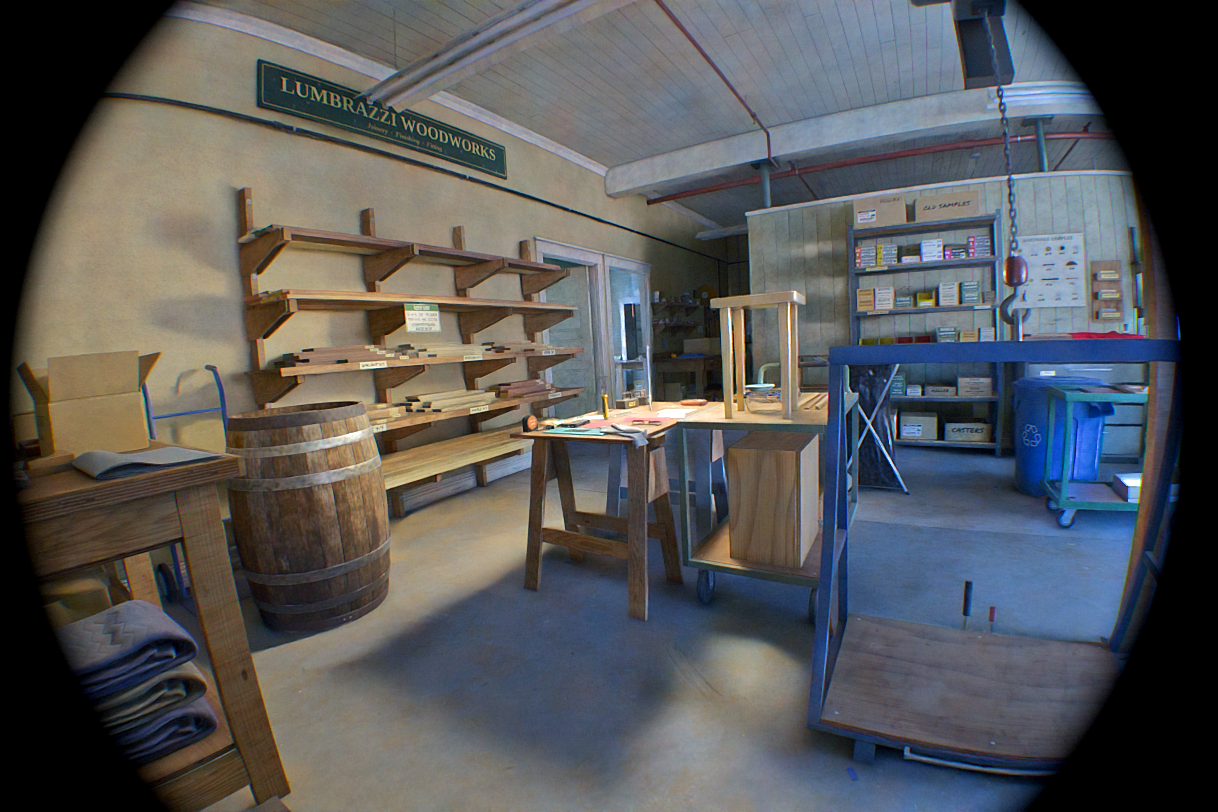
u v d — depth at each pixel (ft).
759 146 16.309
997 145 17.087
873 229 13.768
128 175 7.076
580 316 19.618
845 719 3.986
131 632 3.389
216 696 4.160
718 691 5.043
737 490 6.411
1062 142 15.977
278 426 6.193
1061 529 7.889
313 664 5.809
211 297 8.407
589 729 4.631
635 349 34.881
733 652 5.699
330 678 5.531
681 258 25.923
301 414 6.322
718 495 9.411
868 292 14.211
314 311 10.097
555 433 7.014
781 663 5.404
